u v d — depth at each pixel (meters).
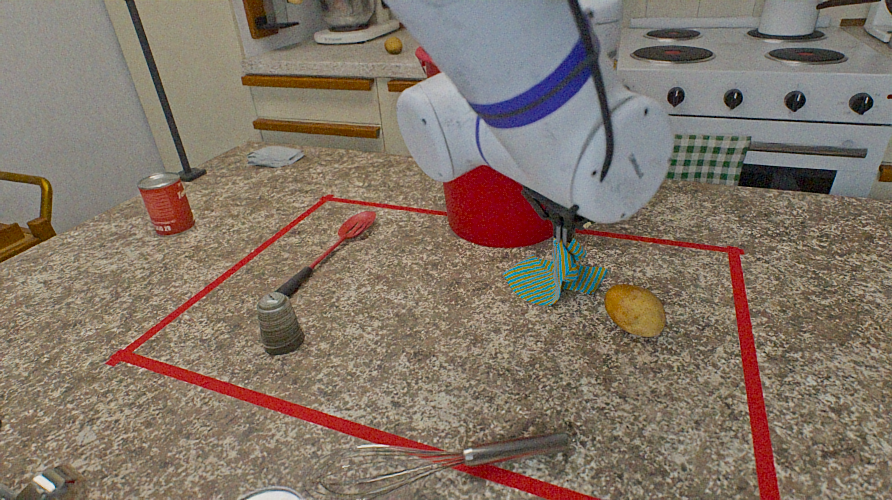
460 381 0.648
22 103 1.479
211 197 1.184
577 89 0.331
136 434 0.605
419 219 1.032
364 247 0.948
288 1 1.528
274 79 1.509
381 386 0.648
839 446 0.538
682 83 1.137
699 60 1.173
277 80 1.507
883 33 1.227
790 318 0.714
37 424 0.627
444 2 0.277
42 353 0.741
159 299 0.842
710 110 1.144
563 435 0.544
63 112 1.585
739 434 0.558
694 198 1.042
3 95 1.433
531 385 0.635
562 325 0.729
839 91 1.042
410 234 0.981
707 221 0.959
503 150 0.433
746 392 0.606
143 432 0.607
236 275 0.891
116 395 0.661
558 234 0.757
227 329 0.764
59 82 1.563
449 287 0.824
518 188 0.847
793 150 1.065
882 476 0.507
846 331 0.685
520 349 0.691
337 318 0.772
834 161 1.102
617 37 0.514
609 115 0.337
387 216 1.051
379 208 1.085
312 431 0.594
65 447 0.594
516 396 0.621
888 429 0.552
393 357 0.692
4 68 1.427
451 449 0.562
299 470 0.550
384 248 0.941
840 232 0.899
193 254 0.962
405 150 1.510
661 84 1.153
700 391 0.612
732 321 0.715
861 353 0.650
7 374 0.707
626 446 0.553
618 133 0.355
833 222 0.929
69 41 1.574
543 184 0.405
